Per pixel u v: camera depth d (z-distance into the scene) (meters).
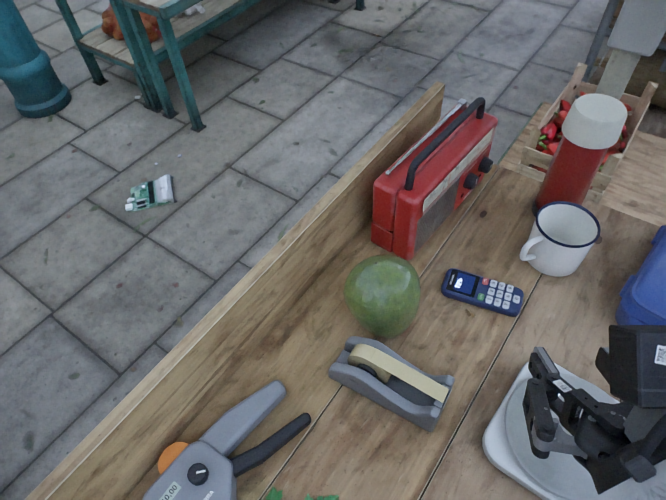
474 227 0.797
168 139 2.383
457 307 0.702
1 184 2.238
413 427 0.597
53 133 2.469
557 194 0.742
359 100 2.501
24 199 2.164
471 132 0.737
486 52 2.726
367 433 0.596
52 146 2.400
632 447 0.306
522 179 0.862
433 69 2.646
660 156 1.818
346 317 0.702
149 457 0.567
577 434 0.341
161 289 1.804
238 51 2.890
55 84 2.545
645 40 0.838
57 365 1.628
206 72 2.760
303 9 3.191
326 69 2.708
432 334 0.677
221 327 0.574
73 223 2.050
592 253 0.750
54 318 1.749
